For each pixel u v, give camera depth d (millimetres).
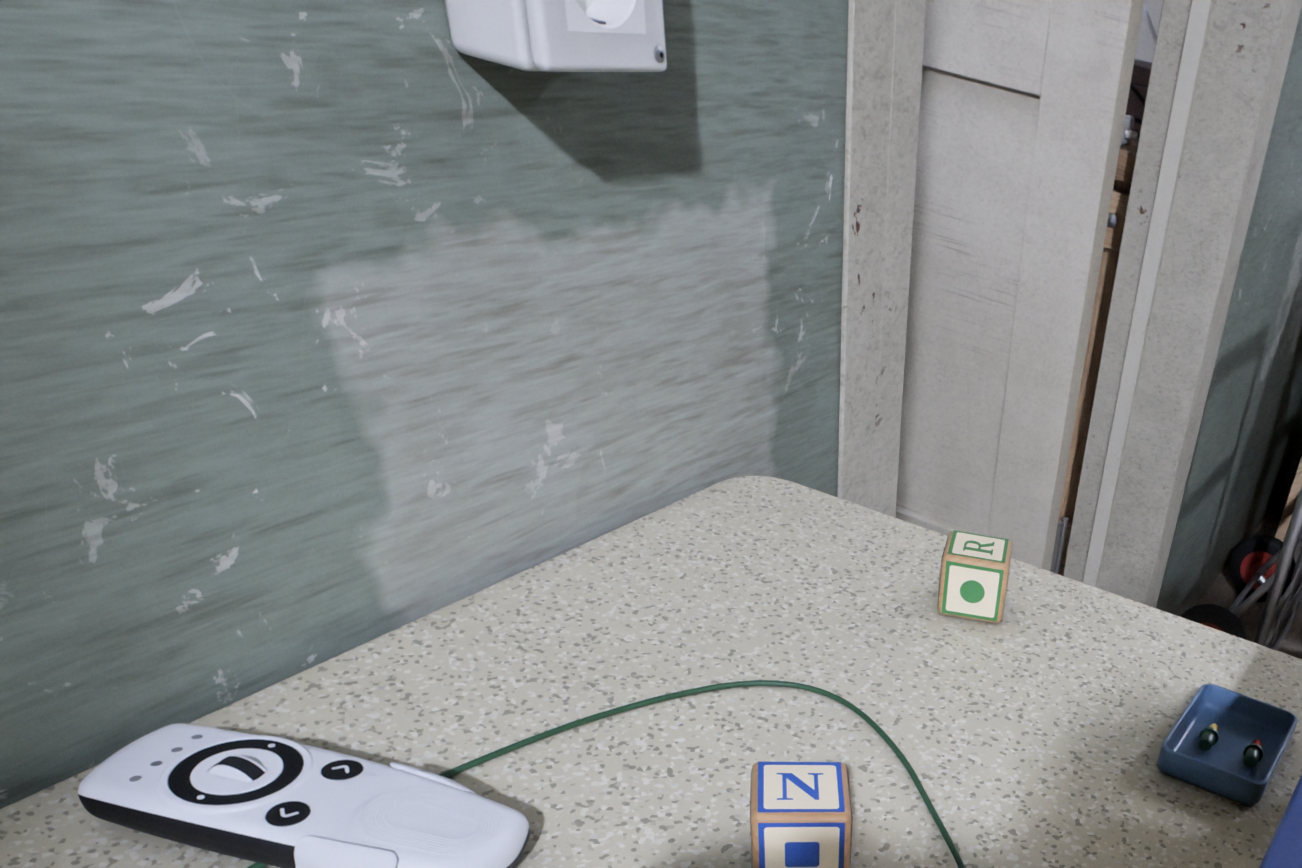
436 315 438
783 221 612
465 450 475
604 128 478
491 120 428
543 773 409
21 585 342
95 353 337
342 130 379
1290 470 2822
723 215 566
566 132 461
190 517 381
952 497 1817
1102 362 1620
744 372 631
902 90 661
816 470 741
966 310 1626
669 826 398
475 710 431
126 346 344
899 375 788
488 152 432
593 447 544
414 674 442
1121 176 1618
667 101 505
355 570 448
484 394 473
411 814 353
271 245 372
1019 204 1507
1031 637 552
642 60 429
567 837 385
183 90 332
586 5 416
